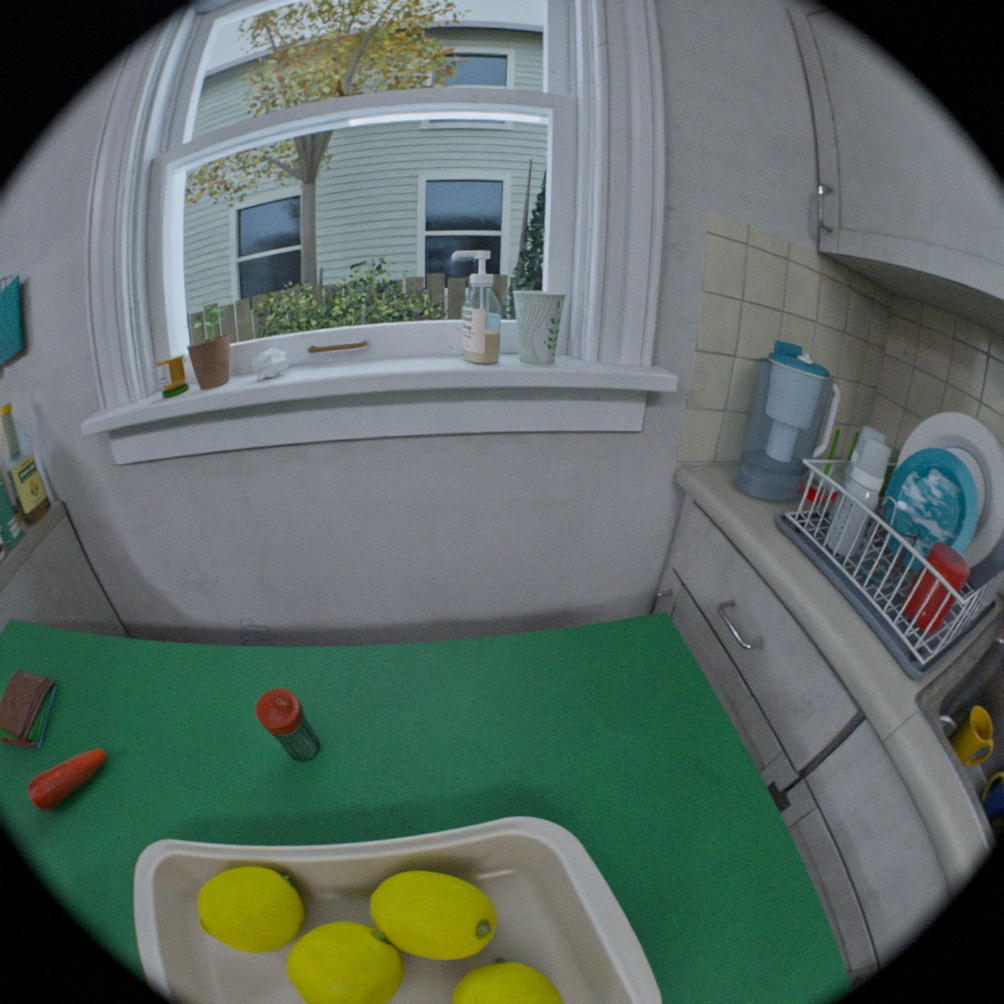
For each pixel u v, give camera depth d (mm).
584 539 853
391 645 478
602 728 387
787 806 410
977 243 190
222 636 871
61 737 239
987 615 328
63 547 593
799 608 454
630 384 618
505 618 938
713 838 265
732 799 297
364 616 883
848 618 407
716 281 605
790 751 440
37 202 229
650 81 387
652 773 337
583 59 382
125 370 509
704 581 720
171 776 272
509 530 816
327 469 700
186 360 588
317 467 695
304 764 329
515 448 731
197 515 700
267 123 395
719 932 177
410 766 345
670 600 852
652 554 903
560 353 699
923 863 130
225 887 149
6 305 301
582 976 155
